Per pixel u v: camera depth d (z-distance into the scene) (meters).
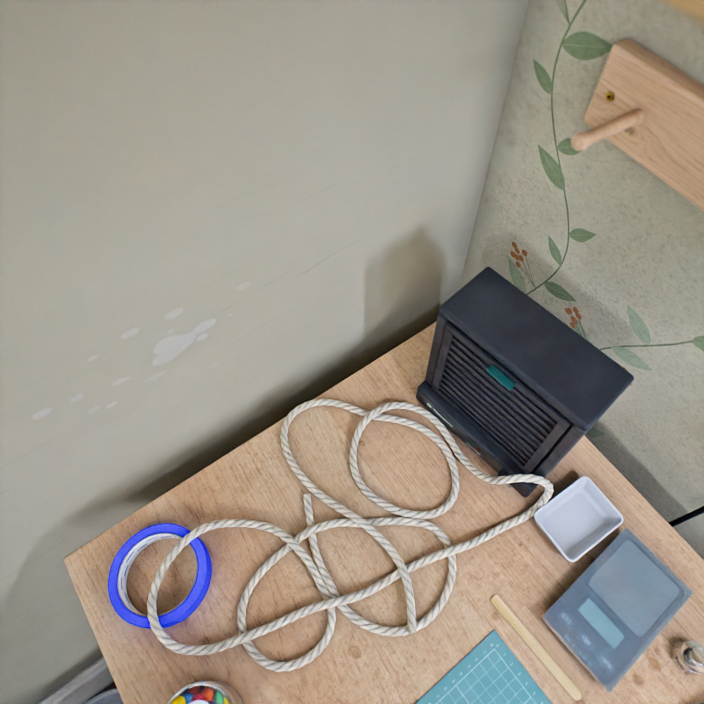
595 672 0.531
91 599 0.574
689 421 0.583
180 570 0.588
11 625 0.758
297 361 0.705
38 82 0.300
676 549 0.603
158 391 0.571
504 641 0.558
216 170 0.414
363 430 0.668
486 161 0.632
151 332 0.500
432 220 0.654
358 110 0.456
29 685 0.972
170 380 0.570
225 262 0.492
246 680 0.539
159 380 0.559
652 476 0.684
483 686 0.537
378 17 0.402
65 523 0.650
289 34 0.369
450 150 0.574
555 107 0.518
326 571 0.583
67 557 0.594
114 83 0.324
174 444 0.669
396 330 0.820
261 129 0.411
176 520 0.614
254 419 0.750
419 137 0.529
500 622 0.566
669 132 0.419
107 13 0.296
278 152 0.437
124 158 0.362
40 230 0.363
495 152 0.619
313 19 0.372
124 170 0.369
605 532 0.596
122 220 0.396
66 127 0.326
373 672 0.544
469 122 0.559
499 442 0.616
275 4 0.349
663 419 0.615
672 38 0.400
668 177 0.439
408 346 0.726
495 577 0.587
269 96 0.395
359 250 0.607
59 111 0.317
